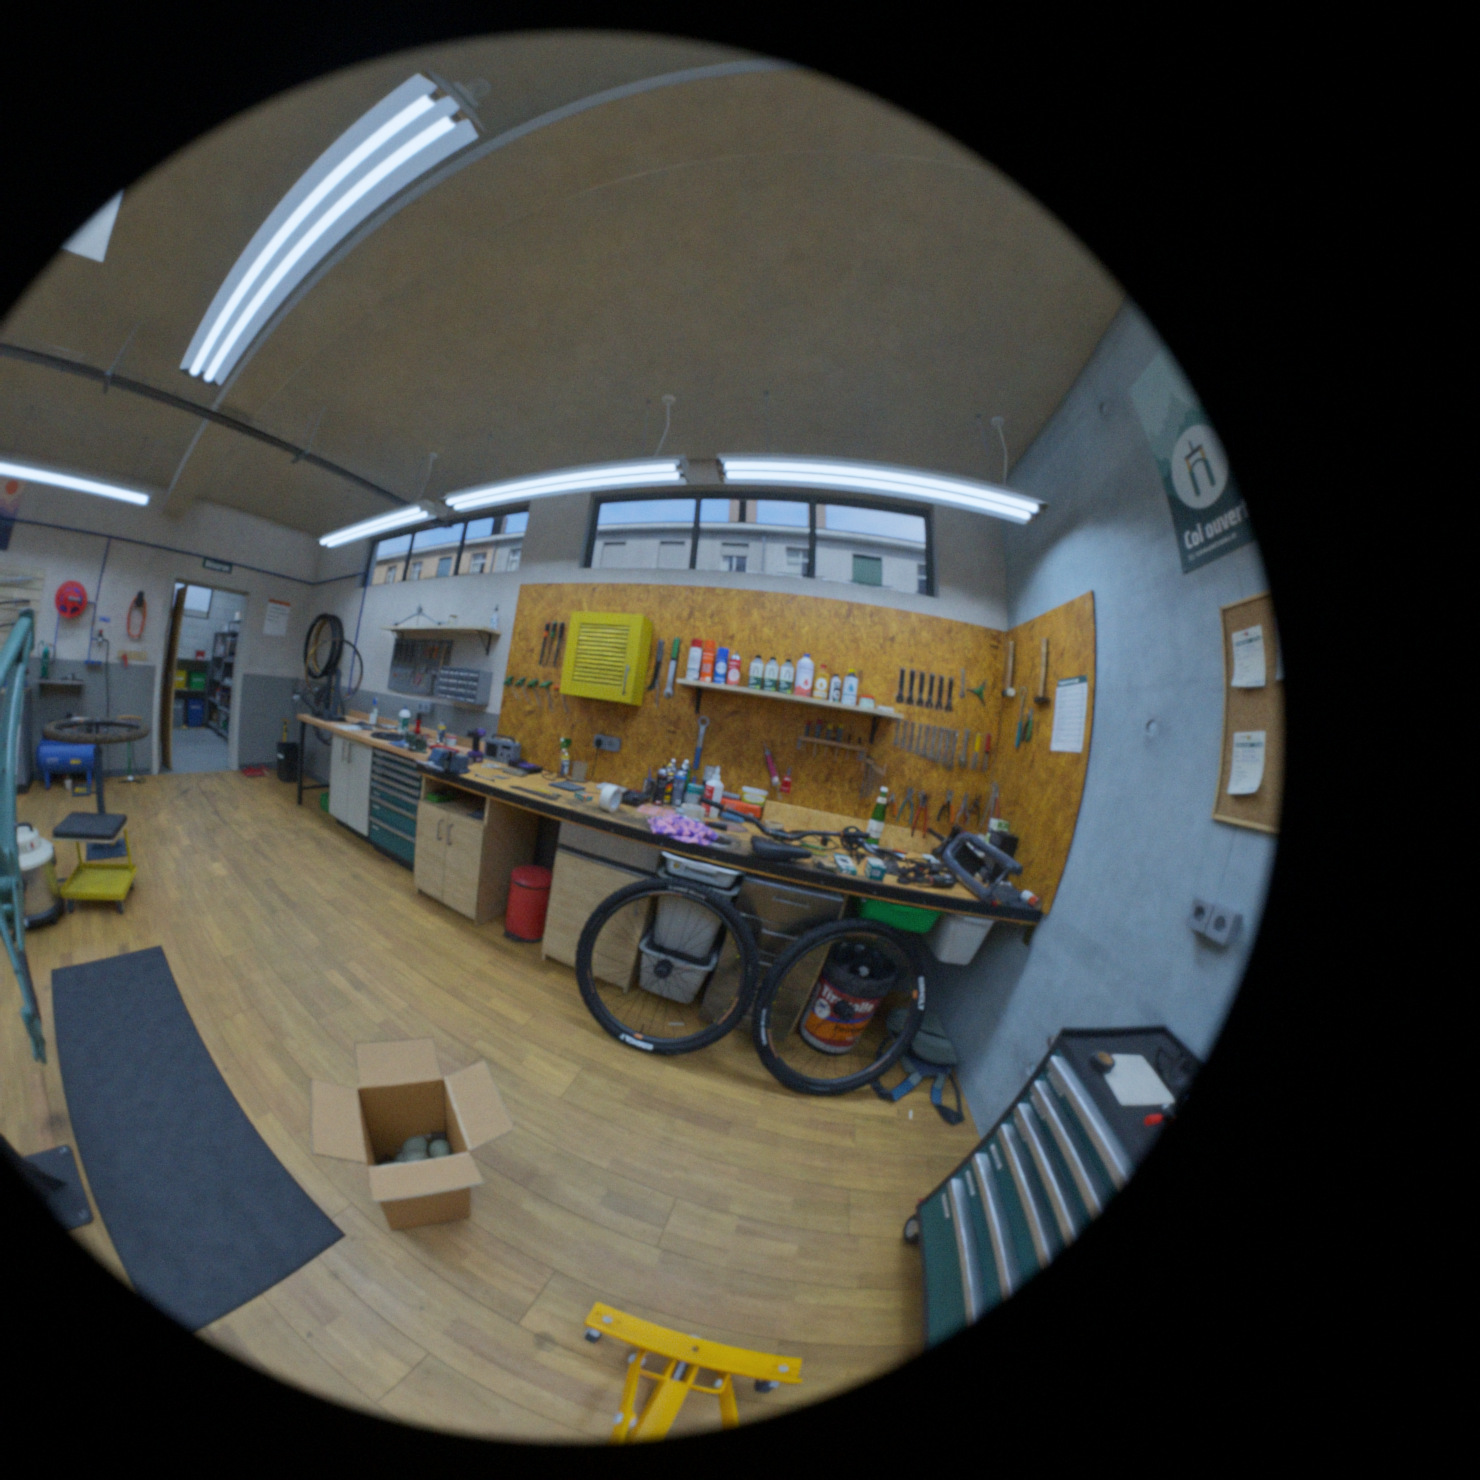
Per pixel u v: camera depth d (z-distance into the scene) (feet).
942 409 3.269
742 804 6.400
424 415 6.296
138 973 2.793
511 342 4.343
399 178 0.965
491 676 9.204
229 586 10.604
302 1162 1.786
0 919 0.503
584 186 1.404
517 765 7.895
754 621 6.601
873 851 4.807
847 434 4.806
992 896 2.957
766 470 4.807
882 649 5.559
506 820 7.035
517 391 5.571
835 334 2.957
